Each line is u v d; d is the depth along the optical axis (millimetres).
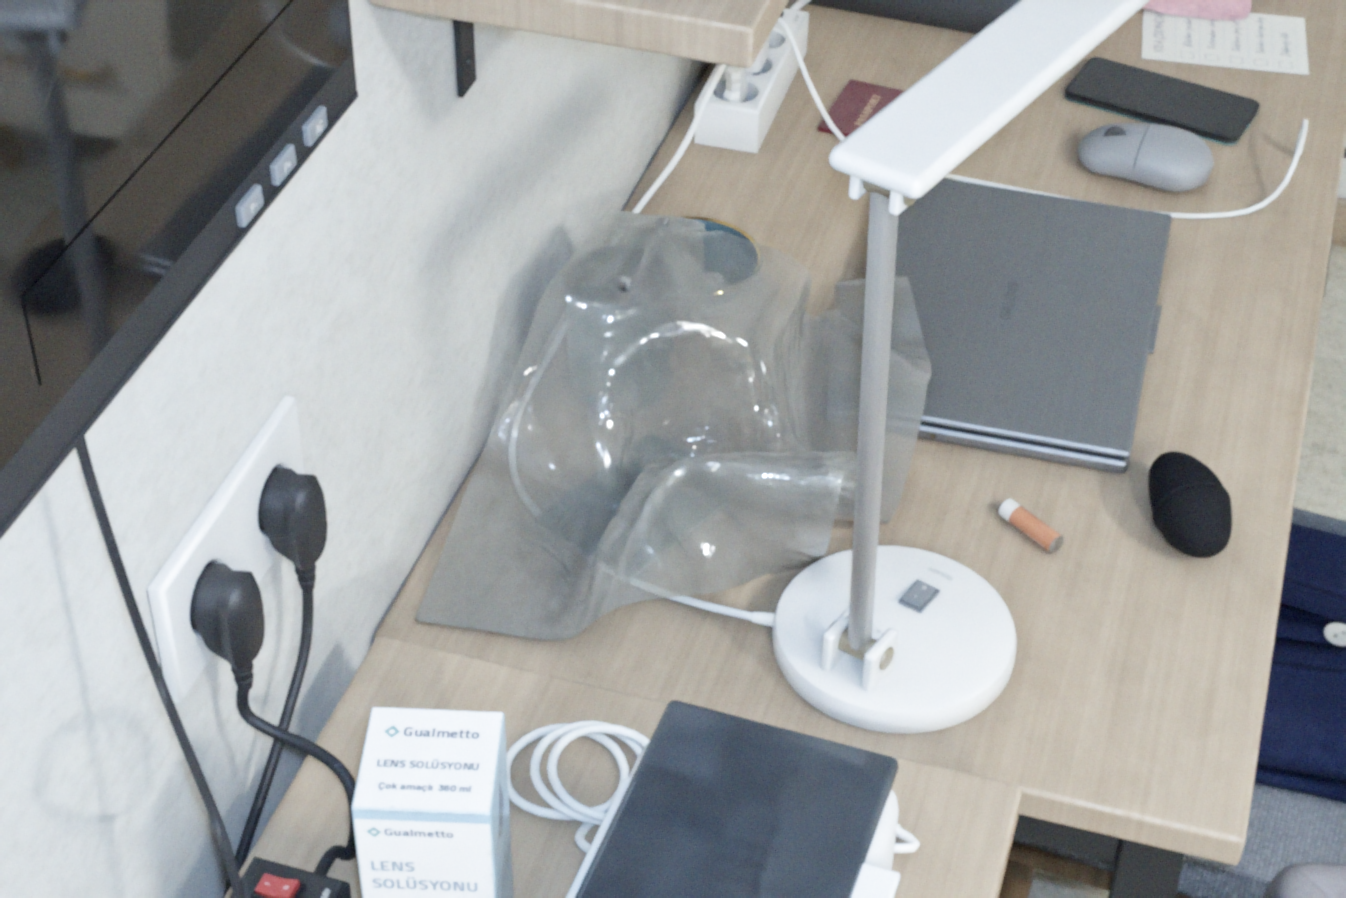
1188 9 2073
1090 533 1522
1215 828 1322
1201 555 1485
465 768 1071
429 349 1439
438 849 1068
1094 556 1504
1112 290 1700
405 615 1451
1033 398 1597
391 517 1434
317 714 1375
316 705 1371
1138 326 1665
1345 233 3080
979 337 1652
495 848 1080
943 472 1569
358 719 1299
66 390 862
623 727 1279
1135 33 2051
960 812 1251
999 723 1385
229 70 942
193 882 1239
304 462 1272
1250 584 1485
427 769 1070
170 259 924
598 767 1273
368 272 1308
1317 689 1708
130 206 880
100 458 1030
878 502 1292
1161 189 1851
